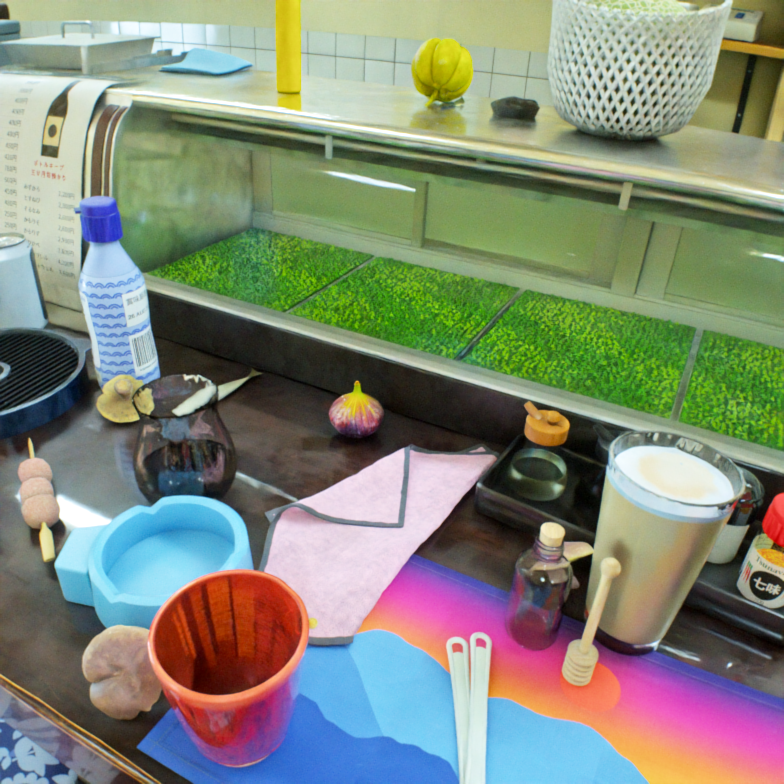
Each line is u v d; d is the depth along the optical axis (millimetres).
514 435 692
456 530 597
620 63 612
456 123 714
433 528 582
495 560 569
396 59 2022
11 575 531
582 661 457
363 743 429
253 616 431
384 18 1980
